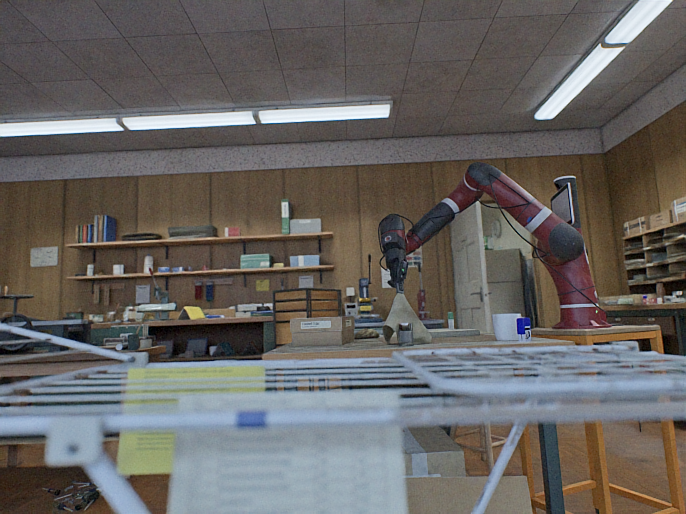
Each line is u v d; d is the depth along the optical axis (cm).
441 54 351.1
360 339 197.1
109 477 36.2
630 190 461.3
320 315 367.7
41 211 510.4
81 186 513.3
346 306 471.2
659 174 418.0
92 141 486.2
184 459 42.0
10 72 350.5
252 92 397.0
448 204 185.4
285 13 296.7
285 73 368.6
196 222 504.8
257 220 503.5
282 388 361.0
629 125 456.4
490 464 226.9
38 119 427.3
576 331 159.7
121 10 287.4
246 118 427.8
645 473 235.2
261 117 427.0
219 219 504.6
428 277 490.9
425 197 502.7
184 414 37.1
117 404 414.8
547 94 423.8
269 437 42.5
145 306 439.8
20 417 37.1
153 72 359.0
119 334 298.3
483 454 264.7
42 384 62.6
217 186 509.7
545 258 176.6
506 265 581.0
